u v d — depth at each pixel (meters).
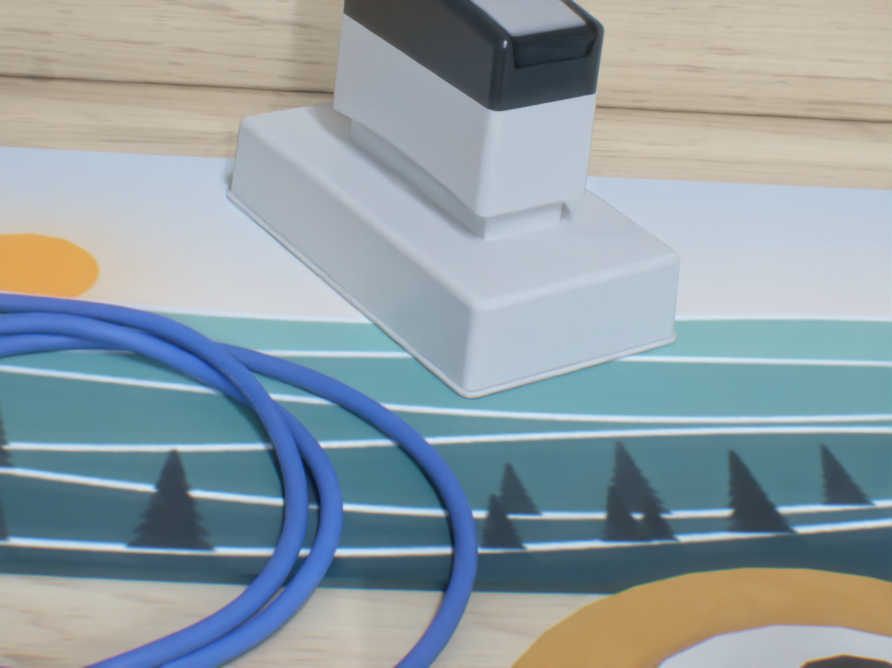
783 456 0.484
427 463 0.462
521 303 0.495
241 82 0.657
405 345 0.513
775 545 0.450
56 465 0.453
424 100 0.521
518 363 0.501
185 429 0.472
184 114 0.637
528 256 0.511
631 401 0.501
